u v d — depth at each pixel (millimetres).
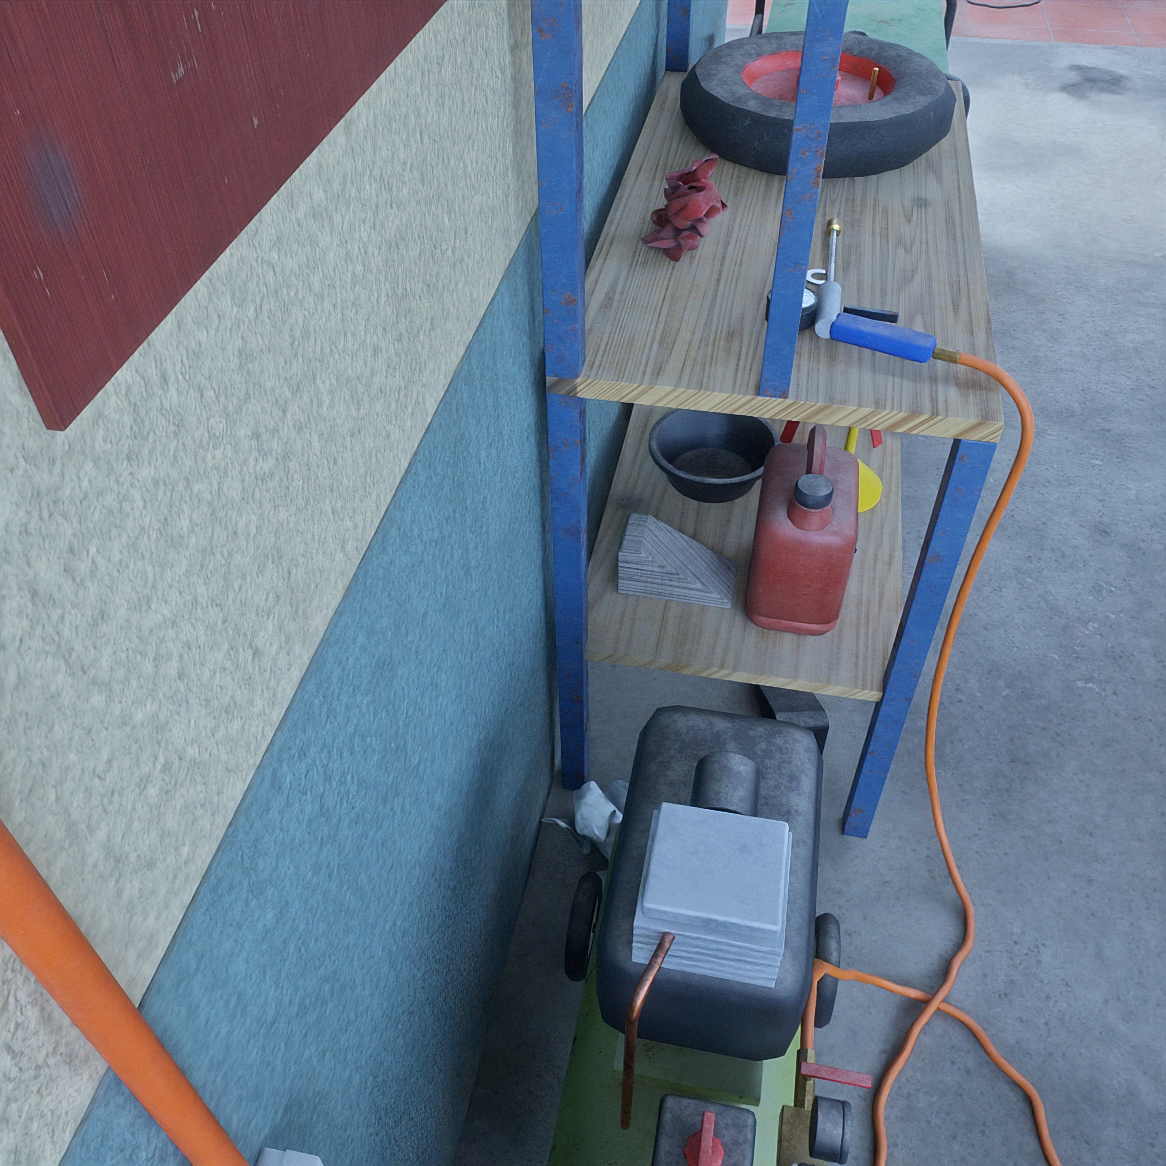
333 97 555
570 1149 1015
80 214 370
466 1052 1264
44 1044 429
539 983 1430
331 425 630
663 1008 935
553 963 1449
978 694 1768
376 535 724
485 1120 1309
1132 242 2839
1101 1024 1383
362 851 780
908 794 1633
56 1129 445
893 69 1498
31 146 342
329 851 712
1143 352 2472
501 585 1115
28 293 350
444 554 889
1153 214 2949
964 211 1356
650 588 1472
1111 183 3086
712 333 1163
